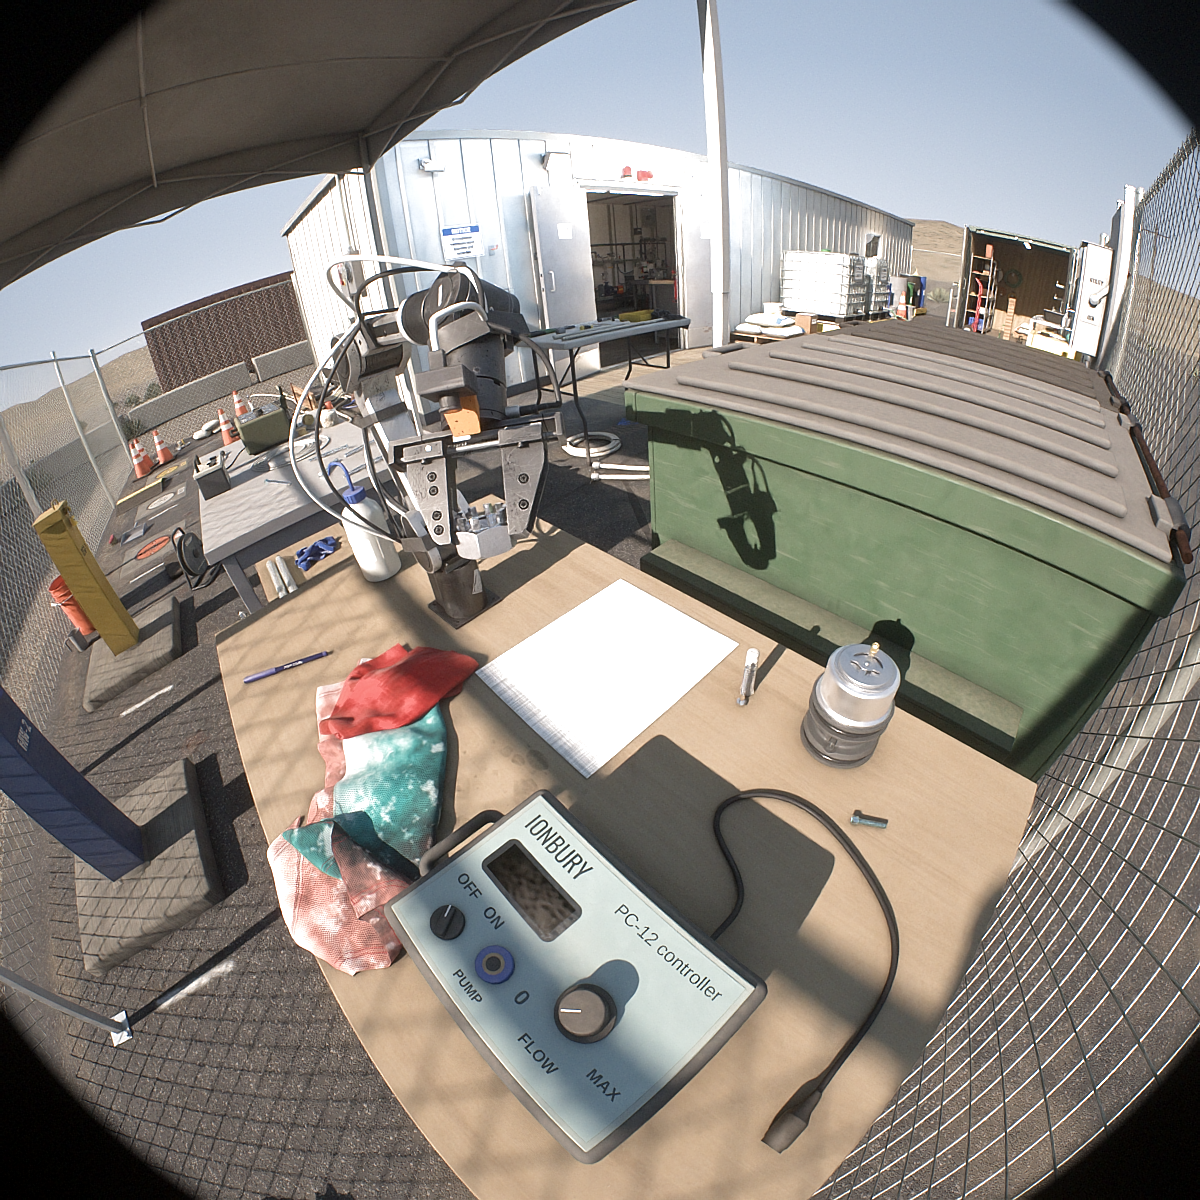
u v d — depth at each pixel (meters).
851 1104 0.224
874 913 0.351
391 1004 0.313
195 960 0.822
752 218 5.882
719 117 0.858
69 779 0.803
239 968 0.835
